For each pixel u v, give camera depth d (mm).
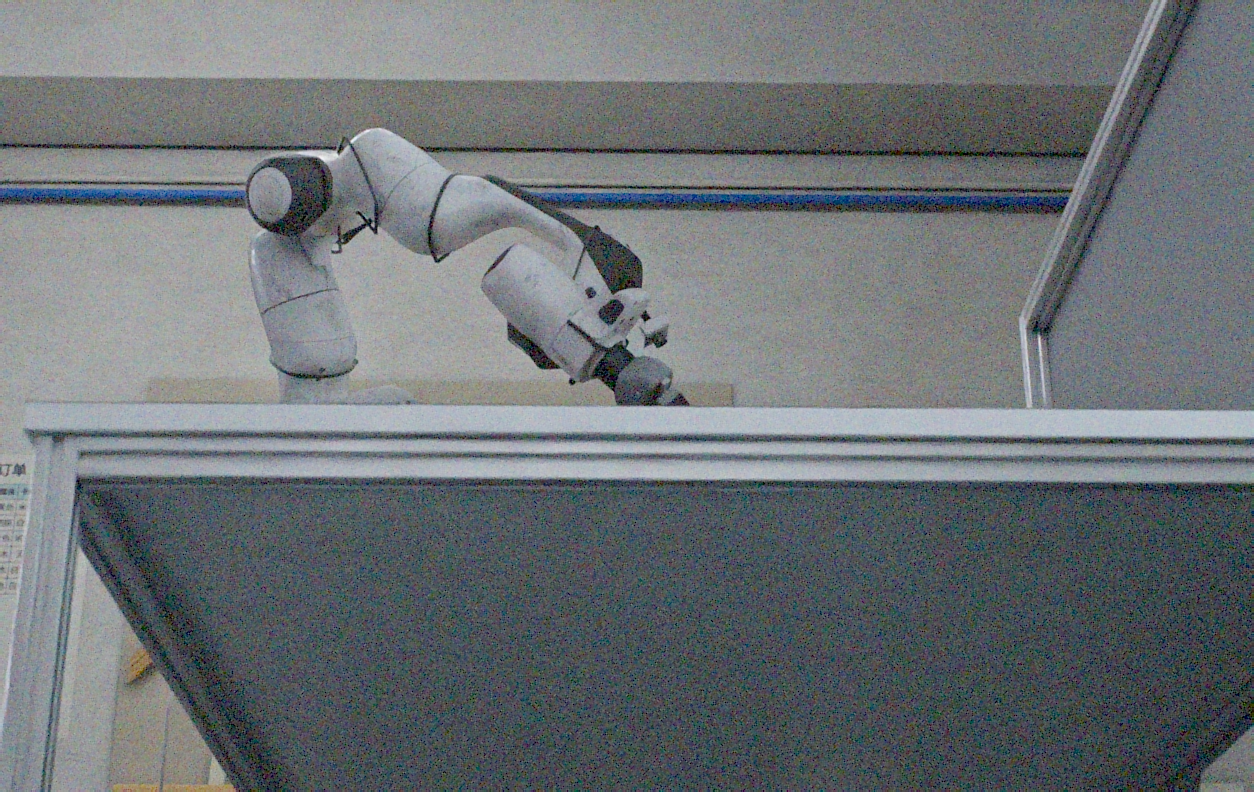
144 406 1822
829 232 4646
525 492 1840
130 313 4547
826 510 1983
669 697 2564
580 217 4654
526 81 4447
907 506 1973
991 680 2494
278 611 2264
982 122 4592
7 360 4499
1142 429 1824
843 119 4583
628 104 4529
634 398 2451
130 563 2025
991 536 2046
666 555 2099
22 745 1720
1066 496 1845
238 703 2594
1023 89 4471
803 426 1822
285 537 2054
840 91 4480
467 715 2641
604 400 4465
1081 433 1822
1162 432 1823
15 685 1732
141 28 4484
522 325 2492
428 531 2038
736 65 4464
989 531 2034
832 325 4555
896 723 2670
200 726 2548
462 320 4550
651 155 4719
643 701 2581
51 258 4598
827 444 1826
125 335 4526
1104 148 3188
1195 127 2834
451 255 4613
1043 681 2497
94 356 4505
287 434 1820
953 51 4484
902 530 2032
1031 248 4636
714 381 4499
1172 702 2578
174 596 2219
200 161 4700
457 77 4444
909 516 1997
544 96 4501
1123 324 3213
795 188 4690
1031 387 3712
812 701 2579
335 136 4653
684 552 2090
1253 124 2584
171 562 2122
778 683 2508
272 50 4466
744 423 1822
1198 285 2815
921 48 4486
